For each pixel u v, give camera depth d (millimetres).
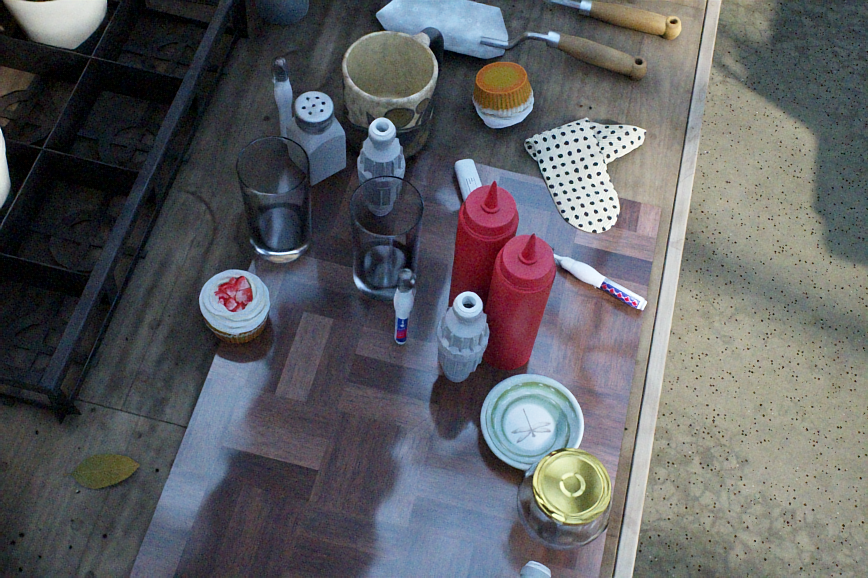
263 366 1035
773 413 1936
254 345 1045
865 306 2058
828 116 2282
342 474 988
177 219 1111
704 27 1292
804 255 2106
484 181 1158
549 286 922
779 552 1812
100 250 1087
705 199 2156
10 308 1049
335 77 1216
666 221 1150
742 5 2423
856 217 2158
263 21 1248
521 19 1277
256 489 976
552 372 1053
